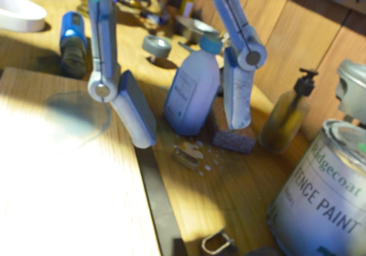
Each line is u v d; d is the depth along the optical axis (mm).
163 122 439
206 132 461
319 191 279
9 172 239
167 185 330
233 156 432
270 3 749
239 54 149
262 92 731
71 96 363
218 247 285
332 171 269
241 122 176
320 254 286
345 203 263
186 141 419
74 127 315
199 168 378
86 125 325
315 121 575
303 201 293
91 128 324
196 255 268
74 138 302
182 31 871
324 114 559
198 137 440
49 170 256
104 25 136
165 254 253
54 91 358
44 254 197
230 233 305
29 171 247
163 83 555
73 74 410
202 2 1117
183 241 271
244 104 170
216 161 405
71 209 232
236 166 413
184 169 365
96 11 138
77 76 415
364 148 297
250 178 401
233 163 416
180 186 337
